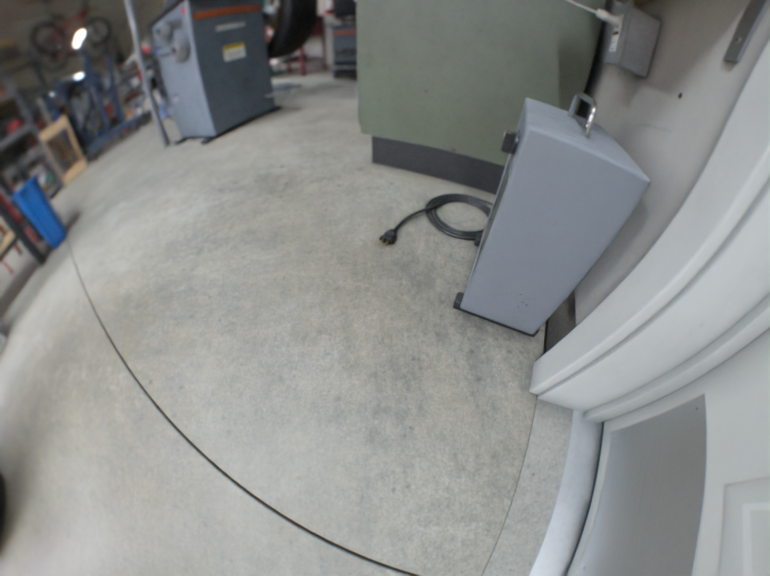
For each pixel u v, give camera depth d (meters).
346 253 0.538
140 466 0.235
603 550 0.148
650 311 0.167
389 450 0.314
